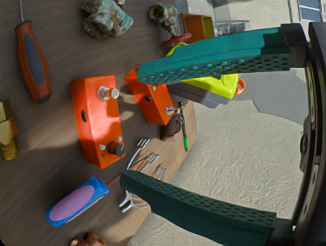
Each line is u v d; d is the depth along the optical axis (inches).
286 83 27.76
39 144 4.49
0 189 2.72
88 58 6.03
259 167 13.70
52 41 4.35
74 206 4.05
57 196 5.06
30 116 4.11
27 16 3.03
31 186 4.02
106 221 7.58
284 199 9.68
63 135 5.45
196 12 95.78
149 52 9.62
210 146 18.32
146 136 10.38
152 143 11.05
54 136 5.08
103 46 6.59
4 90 3.03
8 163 3.23
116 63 7.49
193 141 18.11
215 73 3.10
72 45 5.19
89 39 5.84
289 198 9.50
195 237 9.70
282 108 20.71
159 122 9.67
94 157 5.72
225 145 17.81
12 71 3.19
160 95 8.77
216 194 12.74
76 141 6.02
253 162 14.50
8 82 3.13
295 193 9.57
